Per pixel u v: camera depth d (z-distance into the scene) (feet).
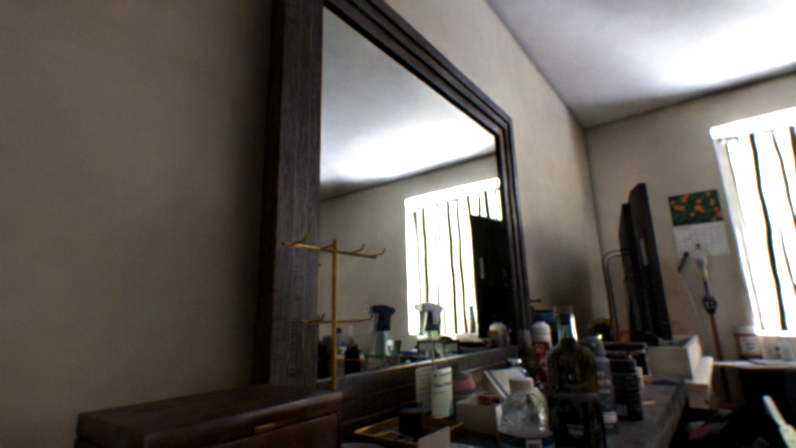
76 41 1.886
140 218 1.980
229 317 2.258
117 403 1.787
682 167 9.590
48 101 1.766
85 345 1.731
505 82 6.613
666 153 9.835
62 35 1.846
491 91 6.043
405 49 3.857
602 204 10.506
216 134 2.375
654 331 5.625
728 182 9.596
